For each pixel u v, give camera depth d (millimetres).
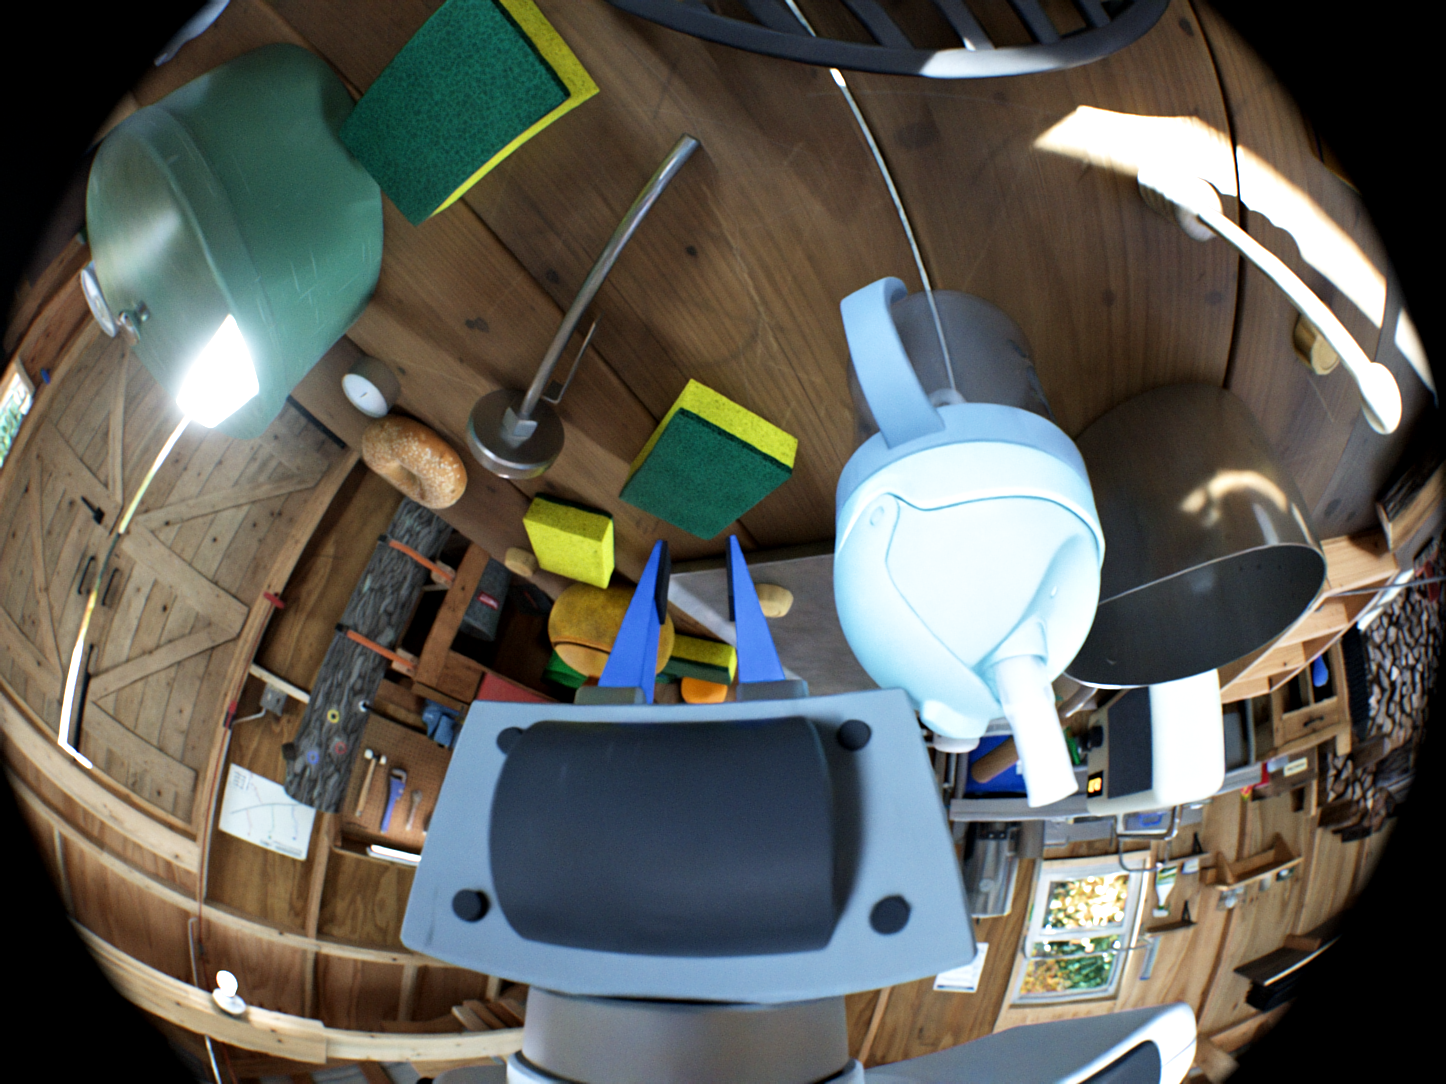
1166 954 688
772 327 160
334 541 1646
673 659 463
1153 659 167
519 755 59
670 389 199
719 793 53
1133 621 183
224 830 876
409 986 1249
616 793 54
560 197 125
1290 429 85
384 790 1576
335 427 280
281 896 983
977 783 1486
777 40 61
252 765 1112
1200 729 211
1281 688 872
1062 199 83
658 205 125
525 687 1735
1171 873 907
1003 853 1328
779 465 196
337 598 1634
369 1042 547
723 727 67
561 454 258
